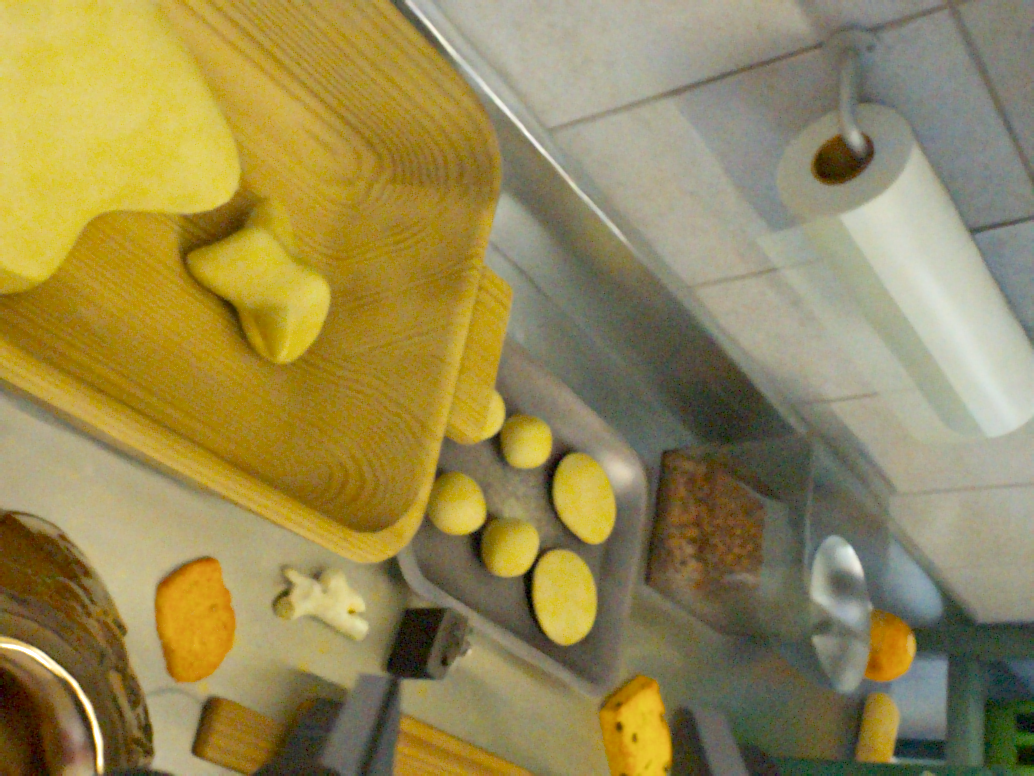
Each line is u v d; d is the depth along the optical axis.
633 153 0.804
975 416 0.821
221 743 0.615
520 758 0.833
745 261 0.888
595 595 0.911
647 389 1.043
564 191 0.815
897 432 1.074
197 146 0.556
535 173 0.804
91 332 0.579
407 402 0.656
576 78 0.750
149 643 0.602
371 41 0.673
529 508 0.880
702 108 0.752
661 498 1.029
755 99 0.736
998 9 0.641
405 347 0.675
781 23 0.678
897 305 0.721
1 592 0.449
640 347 0.981
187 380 0.622
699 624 1.067
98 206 0.545
